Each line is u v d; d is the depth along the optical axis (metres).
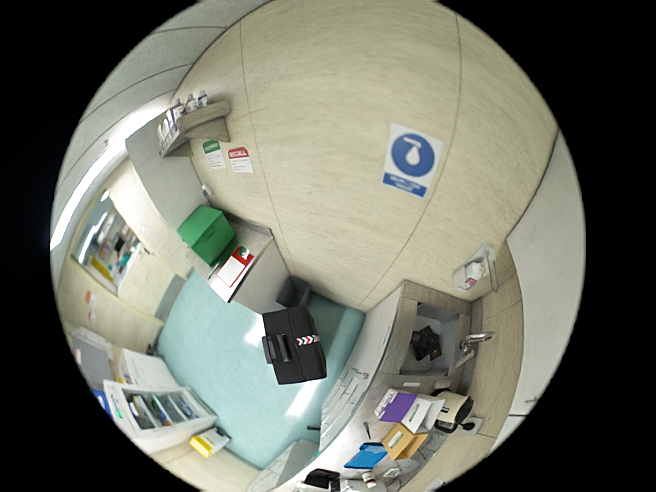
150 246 0.893
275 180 0.528
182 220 0.760
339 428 0.244
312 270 1.034
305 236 0.741
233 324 1.283
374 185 0.376
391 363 0.396
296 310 0.759
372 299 0.983
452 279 0.455
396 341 0.454
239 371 0.946
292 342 0.648
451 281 0.467
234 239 0.889
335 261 0.797
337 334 1.238
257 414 0.615
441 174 0.239
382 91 0.159
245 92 0.234
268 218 0.768
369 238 0.549
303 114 0.281
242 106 0.284
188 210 0.790
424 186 0.291
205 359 0.945
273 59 0.127
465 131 0.113
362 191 0.411
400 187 0.335
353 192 0.429
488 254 0.231
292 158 0.419
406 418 0.161
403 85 0.121
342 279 0.933
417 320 0.608
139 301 0.682
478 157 0.130
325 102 0.235
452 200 0.264
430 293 0.557
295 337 0.666
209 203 0.972
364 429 0.195
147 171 0.321
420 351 0.468
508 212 0.124
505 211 0.133
